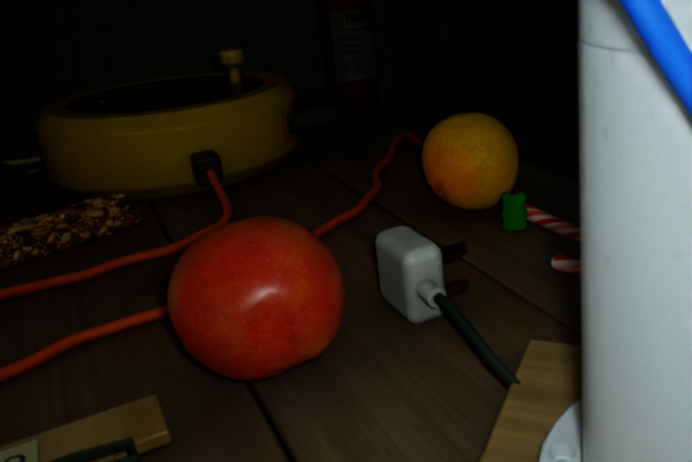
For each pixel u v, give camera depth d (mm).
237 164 630
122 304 423
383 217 532
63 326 402
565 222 472
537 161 2700
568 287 405
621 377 189
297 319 304
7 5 1727
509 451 262
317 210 557
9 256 488
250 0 2019
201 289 299
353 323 383
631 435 190
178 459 287
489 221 510
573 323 367
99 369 356
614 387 193
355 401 316
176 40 1942
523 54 2551
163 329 391
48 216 519
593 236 191
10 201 635
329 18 2019
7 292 439
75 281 455
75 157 601
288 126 685
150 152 593
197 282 301
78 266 483
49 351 365
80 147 595
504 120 2575
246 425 305
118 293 438
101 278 461
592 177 186
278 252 307
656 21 136
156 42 1917
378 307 398
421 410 306
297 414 310
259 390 330
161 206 592
